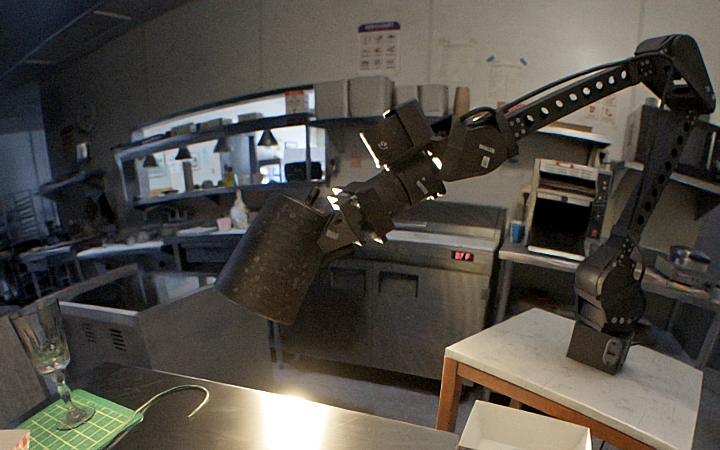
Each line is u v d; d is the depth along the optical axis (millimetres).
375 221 400
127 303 1254
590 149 1678
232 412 531
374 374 2572
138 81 2182
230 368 1498
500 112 358
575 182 1826
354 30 1700
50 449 451
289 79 2000
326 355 2359
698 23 1057
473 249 1707
